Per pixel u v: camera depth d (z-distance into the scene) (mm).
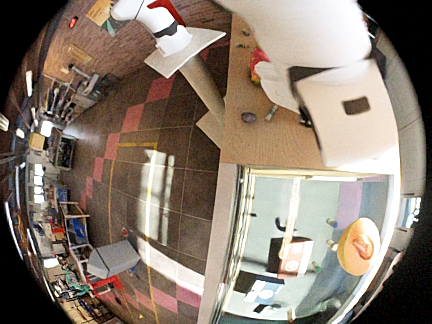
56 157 2324
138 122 1882
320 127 60
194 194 1369
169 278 1280
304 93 62
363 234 133
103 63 1889
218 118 1178
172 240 1360
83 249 1827
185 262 1260
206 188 1338
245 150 326
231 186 323
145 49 1796
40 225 1961
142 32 1368
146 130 1776
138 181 1669
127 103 2142
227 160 337
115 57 1821
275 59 63
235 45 389
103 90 2570
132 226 1601
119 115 2167
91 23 710
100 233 1919
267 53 65
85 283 999
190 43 458
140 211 1582
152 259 1408
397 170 121
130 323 1326
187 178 1426
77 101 2468
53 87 1865
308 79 57
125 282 1532
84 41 1028
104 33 1093
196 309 1060
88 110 3244
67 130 4749
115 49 1597
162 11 268
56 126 4952
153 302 1271
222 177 334
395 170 128
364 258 98
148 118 1811
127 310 1429
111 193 1874
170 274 1287
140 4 193
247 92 350
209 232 1246
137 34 1385
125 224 1660
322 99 55
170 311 1149
